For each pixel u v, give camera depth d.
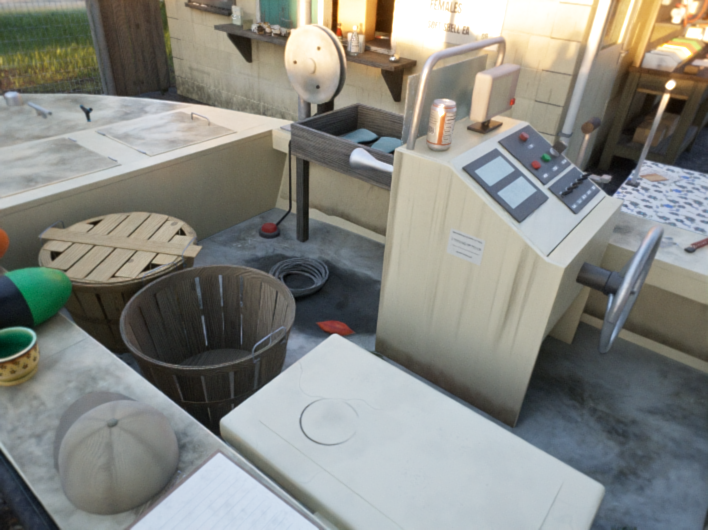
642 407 1.632
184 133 2.286
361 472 0.950
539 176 1.471
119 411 0.875
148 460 0.846
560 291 1.302
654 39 4.341
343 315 1.927
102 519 0.827
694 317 1.783
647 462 1.463
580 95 3.593
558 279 1.255
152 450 0.856
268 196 2.565
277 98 5.262
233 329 1.708
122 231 1.746
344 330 1.836
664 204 2.536
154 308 1.543
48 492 0.861
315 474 0.944
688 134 5.058
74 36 8.220
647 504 1.355
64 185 1.799
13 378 1.028
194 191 2.195
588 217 1.462
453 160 1.338
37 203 1.717
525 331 1.371
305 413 1.056
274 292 1.592
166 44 7.905
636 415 1.603
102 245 1.661
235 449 1.049
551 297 1.285
